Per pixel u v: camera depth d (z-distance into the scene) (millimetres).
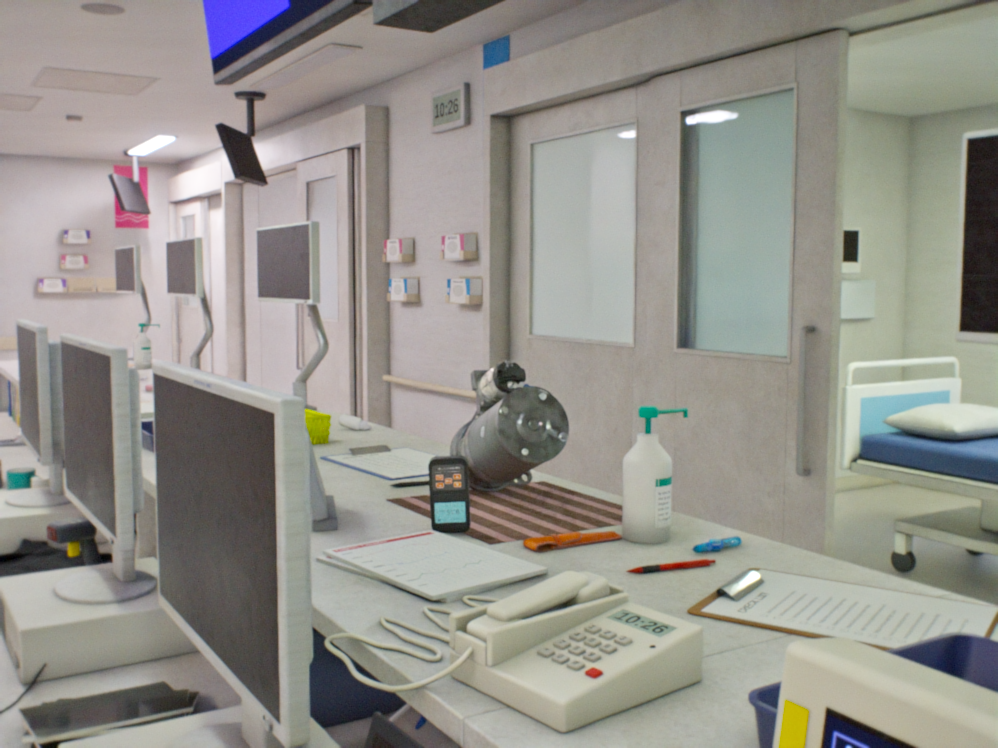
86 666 1662
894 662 509
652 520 1528
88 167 9618
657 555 1469
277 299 3050
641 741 874
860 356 6981
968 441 4871
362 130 5818
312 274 2804
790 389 3223
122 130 7811
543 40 4475
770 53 3231
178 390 1194
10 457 3685
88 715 1424
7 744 1406
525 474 1927
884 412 5252
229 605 1055
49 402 2324
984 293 1087
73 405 1881
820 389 3119
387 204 5898
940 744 451
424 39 4852
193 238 3843
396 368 5918
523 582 1336
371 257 5872
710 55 3381
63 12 4355
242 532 1005
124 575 1806
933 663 978
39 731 1363
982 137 1081
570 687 908
